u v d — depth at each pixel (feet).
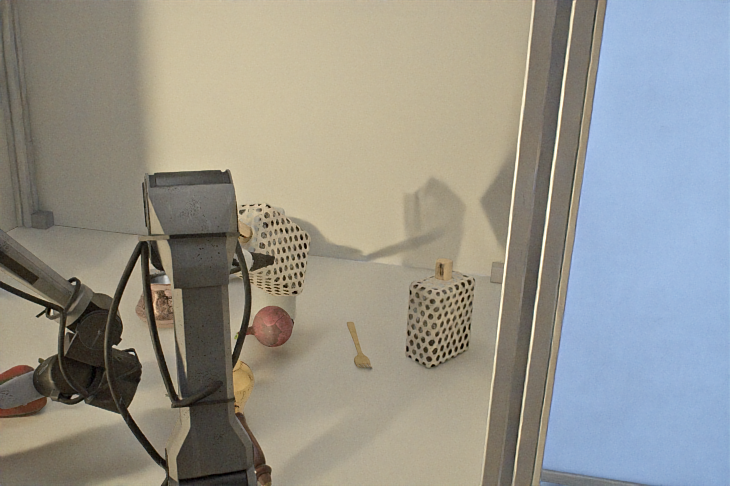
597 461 7.796
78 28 5.832
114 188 6.220
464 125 5.472
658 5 6.304
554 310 1.865
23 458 3.549
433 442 3.802
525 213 1.800
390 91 5.501
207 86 5.772
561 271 1.831
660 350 7.275
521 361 1.958
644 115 6.610
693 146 6.612
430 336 4.401
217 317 2.395
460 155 5.548
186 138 5.946
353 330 4.864
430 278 4.473
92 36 5.830
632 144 6.710
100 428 3.795
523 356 1.953
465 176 5.591
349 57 5.481
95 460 3.560
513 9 5.149
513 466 2.064
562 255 1.817
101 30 5.799
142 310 4.784
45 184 6.342
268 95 5.697
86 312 3.133
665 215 6.852
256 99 5.726
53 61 5.964
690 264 6.950
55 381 3.165
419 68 5.405
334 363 4.488
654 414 7.501
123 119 6.003
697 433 7.476
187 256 2.352
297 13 5.455
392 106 5.533
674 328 7.176
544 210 1.818
